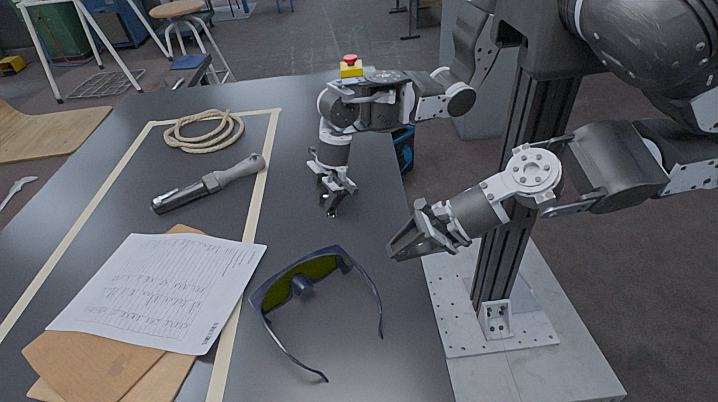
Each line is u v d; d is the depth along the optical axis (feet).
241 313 1.848
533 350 2.614
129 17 13.638
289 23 14.715
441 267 3.228
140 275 2.017
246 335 1.755
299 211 2.376
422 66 10.292
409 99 2.040
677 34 0.873
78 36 13.724
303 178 2.636
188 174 2.817
